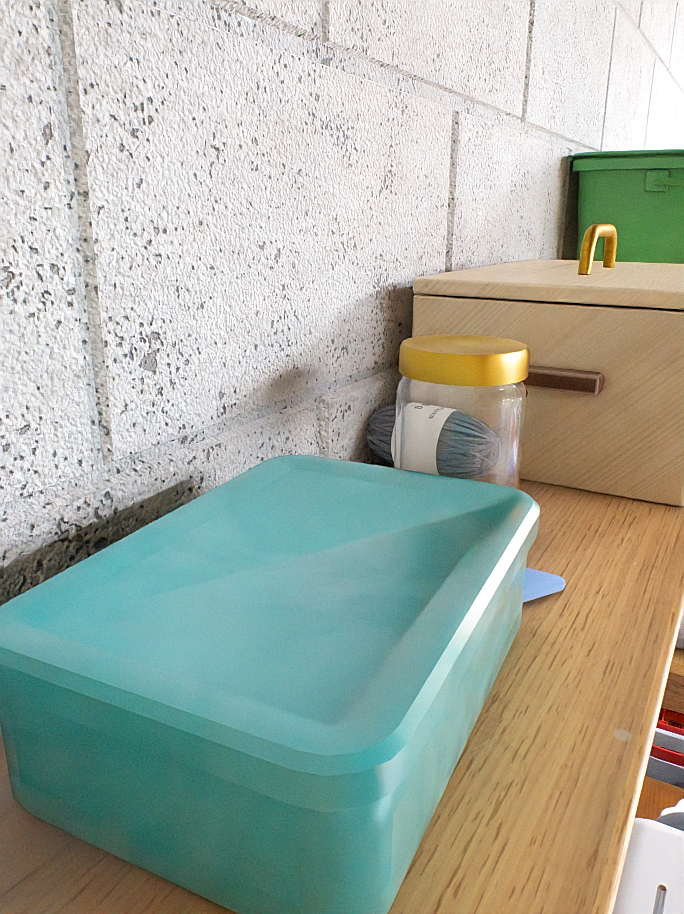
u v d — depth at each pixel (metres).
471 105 0.633
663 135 1.590
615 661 0.312
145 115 0.310
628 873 0.460
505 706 0.283
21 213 0.266
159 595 0.237
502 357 0.375
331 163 0.444
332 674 0.197
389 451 0.524
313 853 0.173
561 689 0.293
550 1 0.761
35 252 0.273
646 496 0.486
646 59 1.278
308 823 0.171
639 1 1.156
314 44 0.417
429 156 0.564
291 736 0.169
